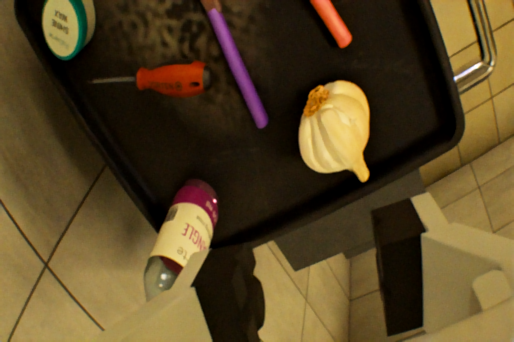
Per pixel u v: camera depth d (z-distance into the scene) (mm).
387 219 64
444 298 50
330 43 258
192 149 342
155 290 512
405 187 393
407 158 274
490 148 1096
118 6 278
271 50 273
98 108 343
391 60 251
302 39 262
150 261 311
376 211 68
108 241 465
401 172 277
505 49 891
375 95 270
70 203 426
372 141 292
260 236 355
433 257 51
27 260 342
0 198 328
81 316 386
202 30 276
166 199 386
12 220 337
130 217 515
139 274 495
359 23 244
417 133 276
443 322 51
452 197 1126
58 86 314
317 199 328
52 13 263
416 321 59
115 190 505
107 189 492
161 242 297
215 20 257
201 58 290
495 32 878
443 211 1122
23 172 369
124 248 487
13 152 361
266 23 262
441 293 51
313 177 326
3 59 369
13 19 394
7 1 385
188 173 359
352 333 1088
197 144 337
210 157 342
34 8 292
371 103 275
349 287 1225
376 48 250
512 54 887
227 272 68
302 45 265
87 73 323
